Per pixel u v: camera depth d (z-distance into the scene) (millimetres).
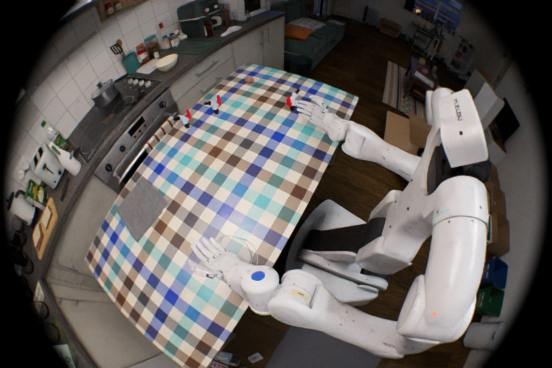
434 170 284
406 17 2937
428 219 259
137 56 1000
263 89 1049
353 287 918
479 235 146
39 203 482
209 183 794
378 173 1648
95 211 764
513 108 1113
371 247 513
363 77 2321
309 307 343
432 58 3058
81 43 511
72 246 625
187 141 892
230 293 613
